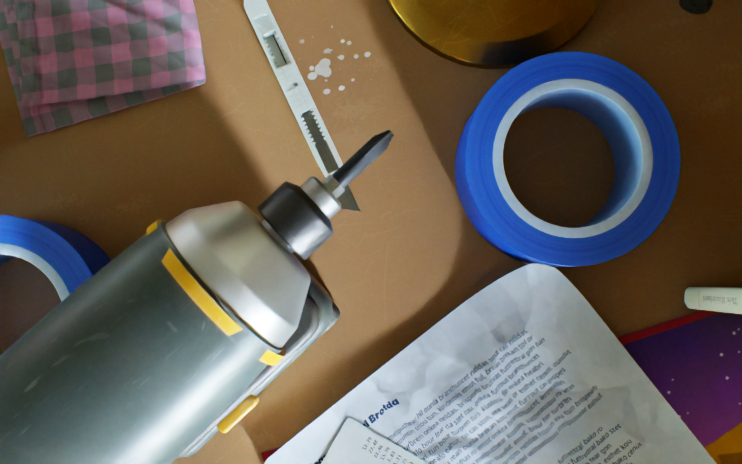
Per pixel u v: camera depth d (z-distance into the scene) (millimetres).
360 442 430
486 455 429
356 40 449
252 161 445
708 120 445
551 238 396
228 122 446
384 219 442
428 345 434
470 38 433
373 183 444
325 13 450
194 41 440
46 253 395
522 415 431
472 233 442
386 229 442
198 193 444
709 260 440
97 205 443
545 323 431
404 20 441
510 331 433
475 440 430
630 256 440
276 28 441
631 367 432
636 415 431
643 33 449
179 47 441
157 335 205
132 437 205
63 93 441
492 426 430
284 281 220
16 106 447
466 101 447
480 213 398
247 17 450
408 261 441
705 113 446
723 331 434
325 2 451
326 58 449
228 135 446
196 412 212
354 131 446
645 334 434
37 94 441
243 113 447
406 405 431
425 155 445
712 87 447
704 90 447
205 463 434
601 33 449
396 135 446
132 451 206
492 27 430
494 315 433
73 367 203
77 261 395
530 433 430
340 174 235
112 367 203
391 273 440
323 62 448
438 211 443
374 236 442
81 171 445
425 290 440
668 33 449
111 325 205
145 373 204
